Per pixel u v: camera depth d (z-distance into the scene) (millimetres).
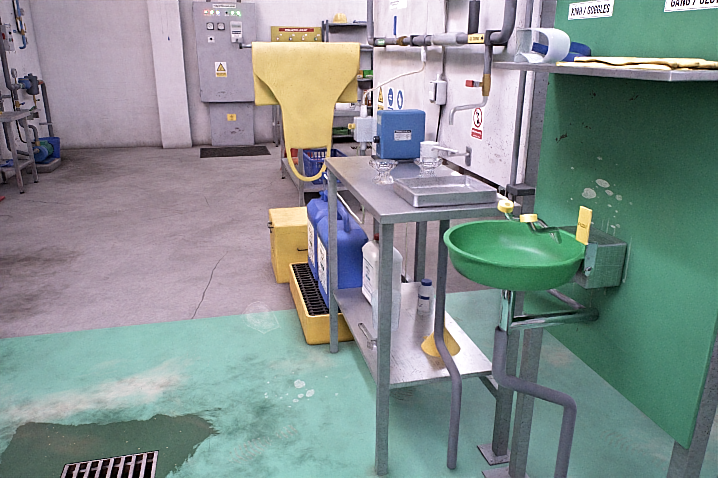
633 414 2146
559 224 1429
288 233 3239
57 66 7345
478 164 1859
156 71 7417
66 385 2313
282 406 2184
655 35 1073
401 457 1915
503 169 1695
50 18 7157
